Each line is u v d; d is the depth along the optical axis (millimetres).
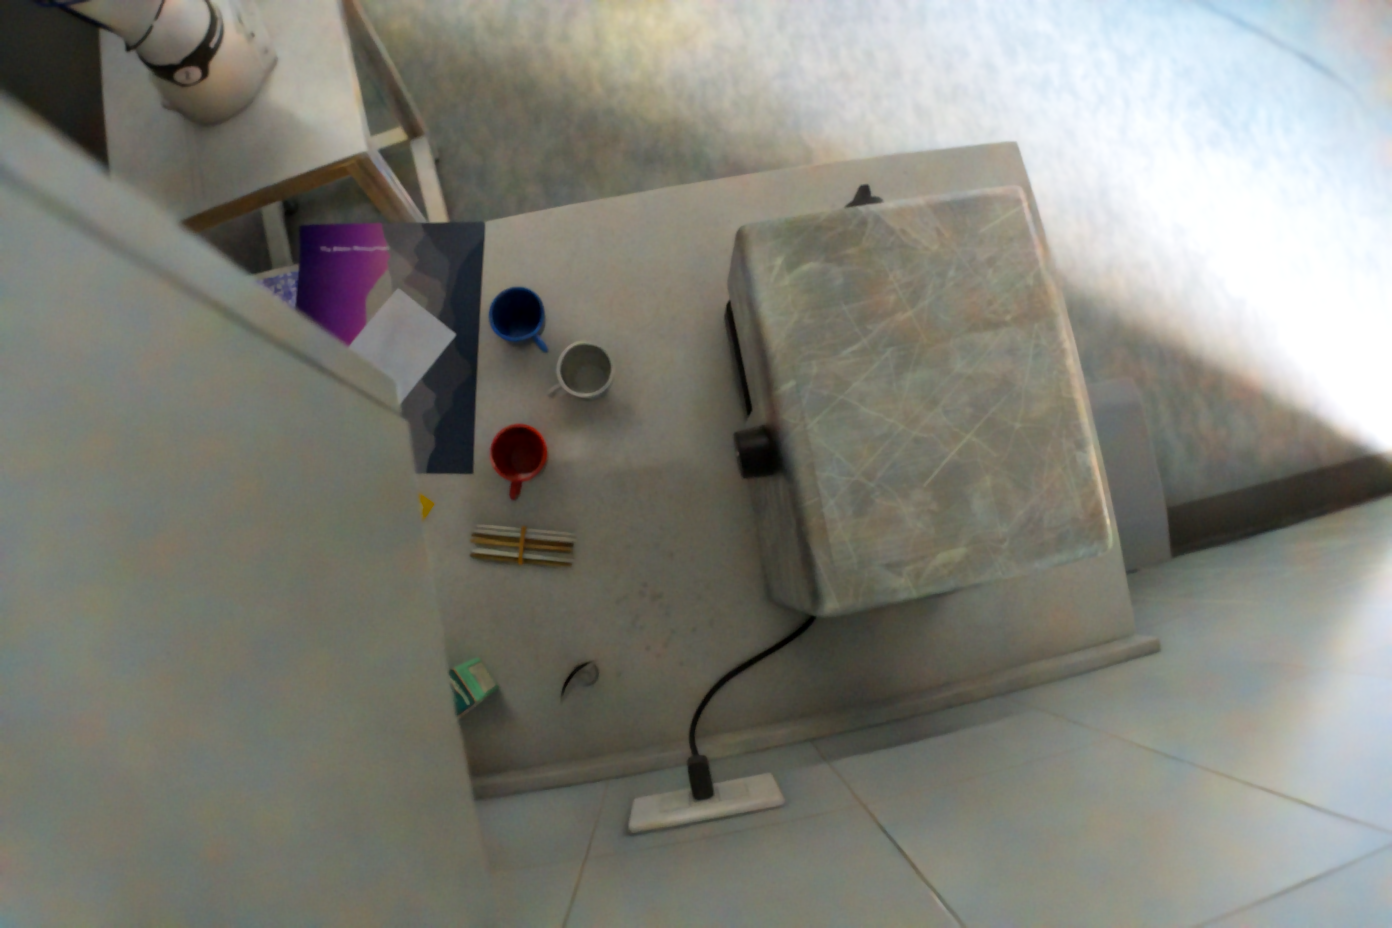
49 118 1642
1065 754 604
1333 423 1873
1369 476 1858
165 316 195
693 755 745
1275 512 1844
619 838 635
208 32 997
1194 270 1912
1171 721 610
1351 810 361
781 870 505
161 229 201
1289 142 1963
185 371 202
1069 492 633
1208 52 1989
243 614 211
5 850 109
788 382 640
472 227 962
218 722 186
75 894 122
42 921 112
